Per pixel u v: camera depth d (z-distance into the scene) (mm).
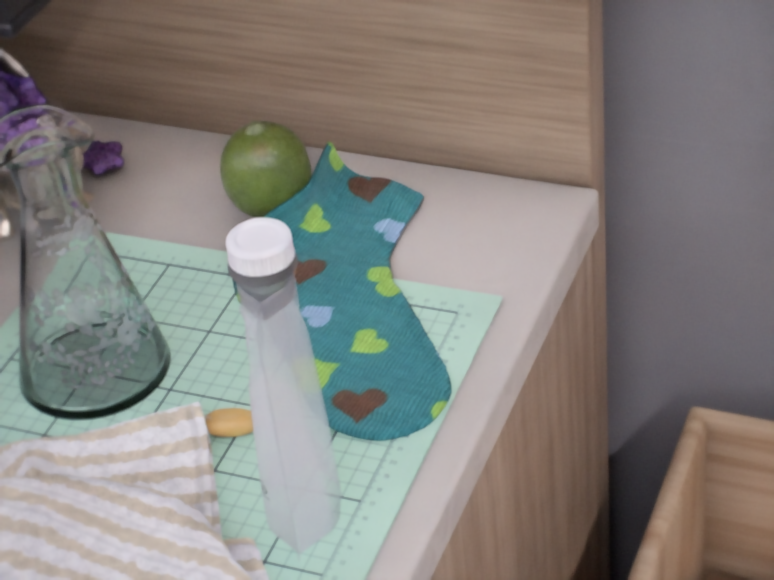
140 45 1099
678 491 1078
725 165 1081
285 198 1004
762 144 1061
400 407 886
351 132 1079
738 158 1074
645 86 1067
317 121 1084
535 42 985
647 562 1033
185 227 1038
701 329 1172
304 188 1009
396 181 1057
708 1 1014
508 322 941
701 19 1023
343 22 1028
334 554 815
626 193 1124
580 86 993
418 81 1034
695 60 1042
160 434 876
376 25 1020
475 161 1056
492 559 959
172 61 1098
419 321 941
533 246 993
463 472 859
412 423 876
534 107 1014
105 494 820
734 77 1039
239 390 913
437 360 912
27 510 809
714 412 1129
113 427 888
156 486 855
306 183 1012
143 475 861
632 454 1271
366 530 825
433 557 834
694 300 1158
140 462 870
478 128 1039
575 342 1061
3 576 784
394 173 1064
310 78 1064
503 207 1025
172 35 1084
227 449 878
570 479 1111
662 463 1265
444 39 1008
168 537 797
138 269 1006
